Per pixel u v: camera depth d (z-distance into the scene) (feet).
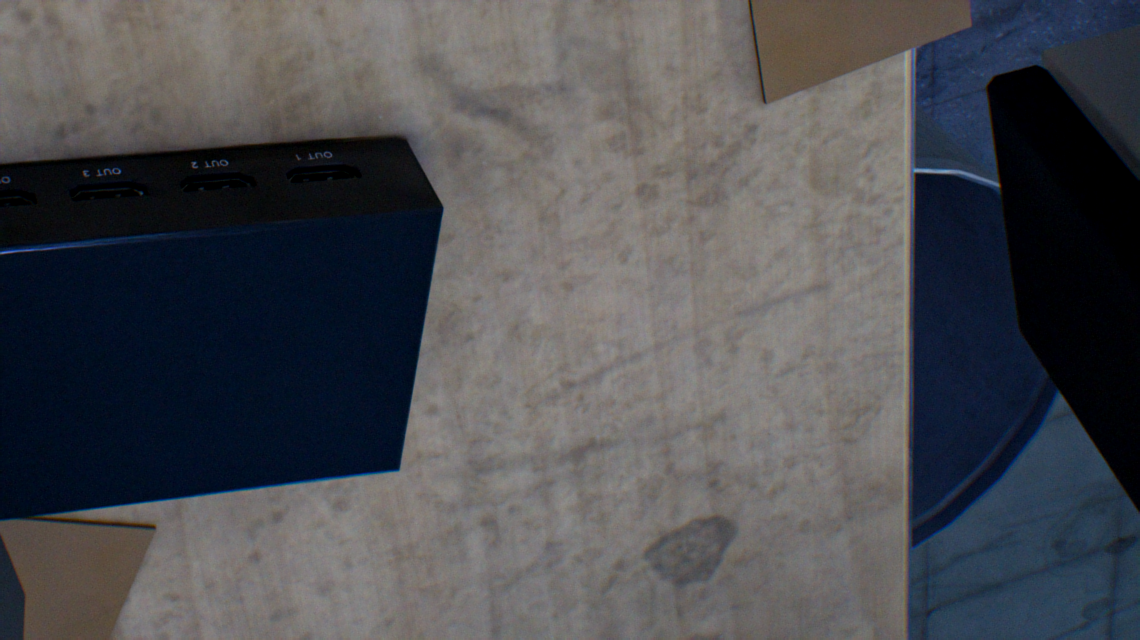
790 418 1.813
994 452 4.401
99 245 1.399
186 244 1.419
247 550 1.709
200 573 1.707
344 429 1.544
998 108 0.233
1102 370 0.221
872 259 1.744
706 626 1.920
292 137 1.516
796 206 1.690
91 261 1.404
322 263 1.460
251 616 1.749
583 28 1.541
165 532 1.674
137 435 1.491
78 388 1.455
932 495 4.452
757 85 1.615
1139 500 0.220
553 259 1.645
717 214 1.670
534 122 1.572
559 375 1.710
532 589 1.829
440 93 1.534
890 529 1.925
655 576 1.866
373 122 1.530
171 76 1.461
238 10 1.450
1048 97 0.229
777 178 1.669
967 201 4.439
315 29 1.475
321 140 1.525
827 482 1.868
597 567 1.839
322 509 1.710
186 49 1.454
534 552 1.807
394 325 1.507
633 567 1.852
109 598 1.687
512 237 1.622
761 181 1.666
